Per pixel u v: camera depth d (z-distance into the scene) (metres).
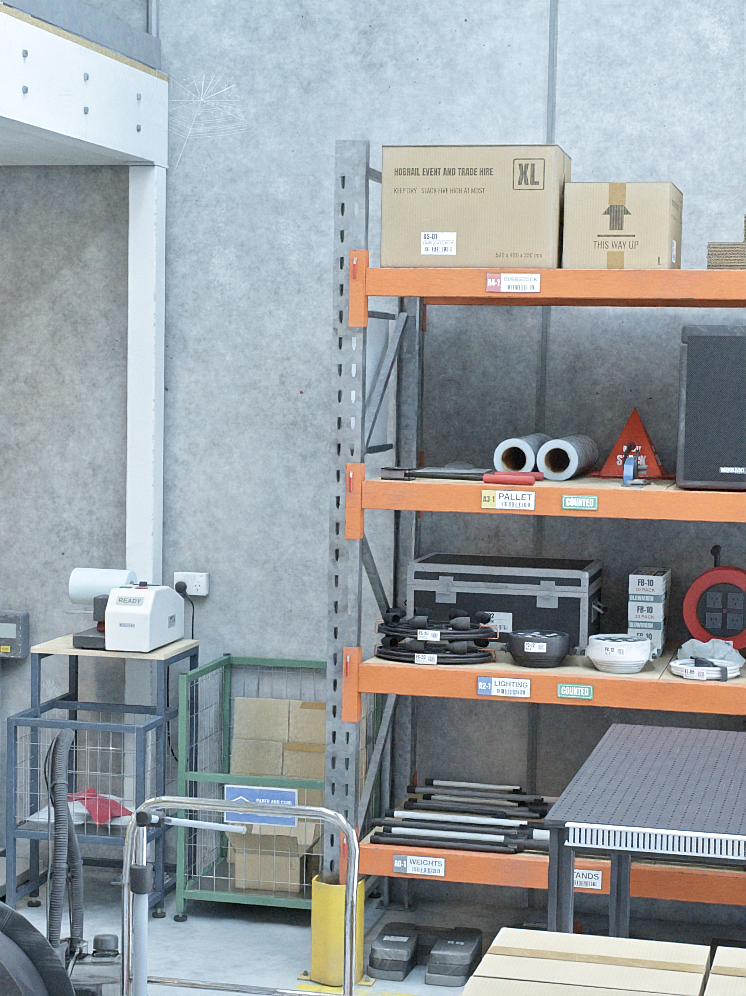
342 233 5.609
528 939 3.717
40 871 6.729
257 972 5.782
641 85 6.244
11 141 5.997
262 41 6.531
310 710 6.597
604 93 6.273
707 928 6.318
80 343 6.757
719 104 6.190
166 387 6.694
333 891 5.632
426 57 6.403
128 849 4.062
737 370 5.357
